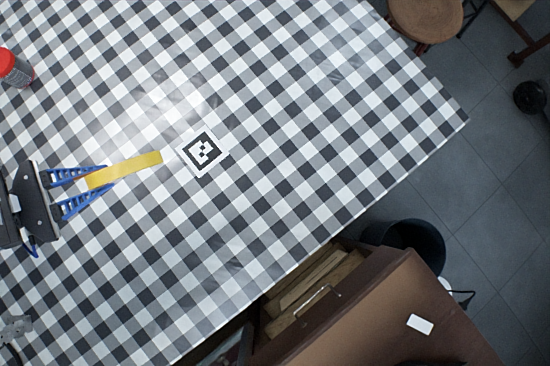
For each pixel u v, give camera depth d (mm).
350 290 637
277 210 720
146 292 699
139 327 690
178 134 740
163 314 693
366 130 742
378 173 730
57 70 760
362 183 727
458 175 1552
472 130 1579
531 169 1556
